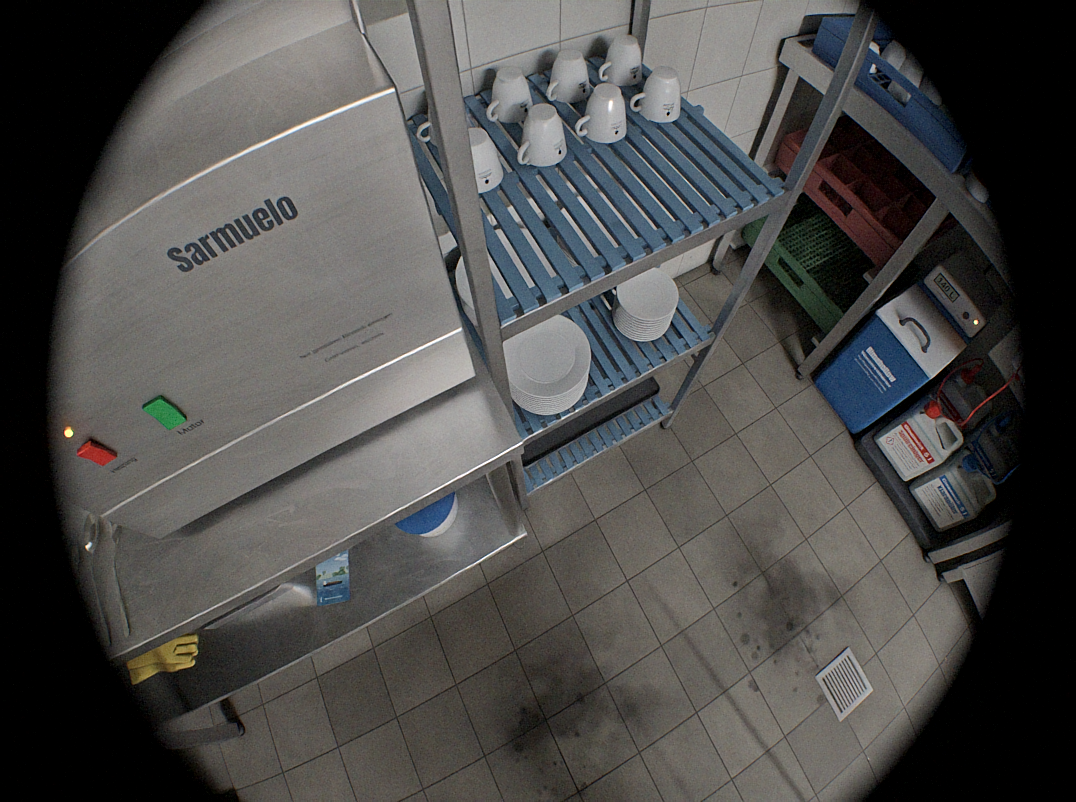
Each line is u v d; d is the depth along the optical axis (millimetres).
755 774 1091
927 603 1245
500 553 1381
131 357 320
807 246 1604
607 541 1387
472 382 637
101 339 292
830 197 1281
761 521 1394
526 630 1285
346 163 304
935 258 1416
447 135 337
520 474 1106
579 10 785
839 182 1180
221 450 466
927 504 1308
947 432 1230
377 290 412
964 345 1160
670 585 1324
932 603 1243
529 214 659
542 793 1102
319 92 281
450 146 346
